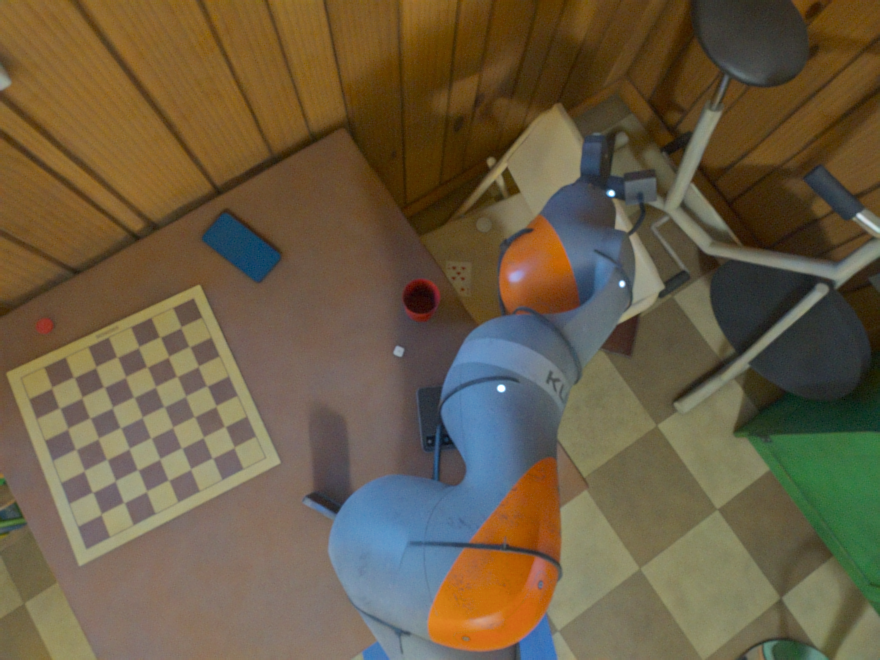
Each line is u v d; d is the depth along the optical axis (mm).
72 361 1029
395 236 1109
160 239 1087
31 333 1039
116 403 1017
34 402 1011
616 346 1815
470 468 545
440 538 486
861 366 1310
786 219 1683
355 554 512
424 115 1373
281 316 1066
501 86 1476
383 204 1122
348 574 526
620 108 2007
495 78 1420
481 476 526
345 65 1042
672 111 1842
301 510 996
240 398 1028
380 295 1083
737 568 1700
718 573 1695
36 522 973
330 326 1066
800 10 1311
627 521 1714
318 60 990
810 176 863
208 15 792
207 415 1020
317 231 1104
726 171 1794
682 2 1579
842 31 1257
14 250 961
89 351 1034
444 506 509
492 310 1378
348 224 1110
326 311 1072
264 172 1125
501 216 1430
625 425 1774
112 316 1052
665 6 1636
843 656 1662
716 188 1863
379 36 1027
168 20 755
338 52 1006
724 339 1847
